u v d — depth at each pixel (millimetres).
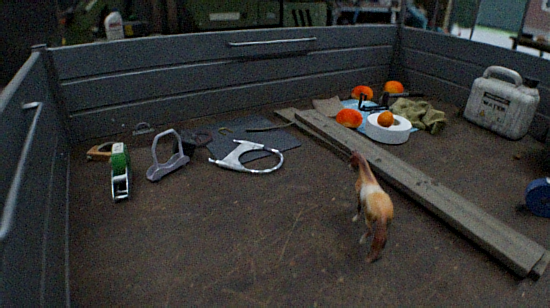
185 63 1064
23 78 557
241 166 836
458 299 498
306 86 1407
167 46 1001
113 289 502
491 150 1006
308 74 1386
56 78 857
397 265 570
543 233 637
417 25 4035
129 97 1007
